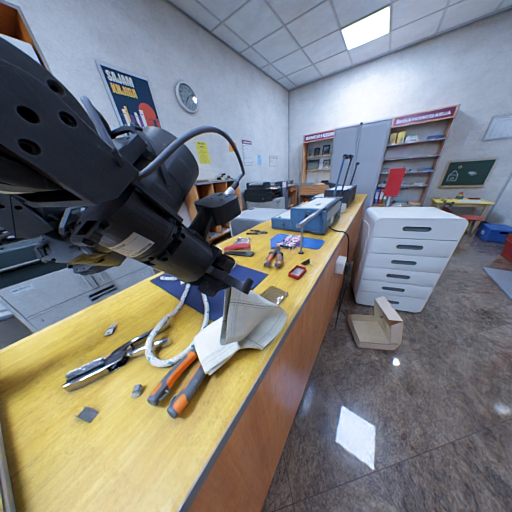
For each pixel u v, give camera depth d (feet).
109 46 4.938
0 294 2.843
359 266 4.974
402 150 10.936
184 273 0.589
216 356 0.975
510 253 6.661
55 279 3.325
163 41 5.968
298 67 10.210
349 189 4.487
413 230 3.805
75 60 4.490
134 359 1.116
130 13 5.154
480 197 9.975
